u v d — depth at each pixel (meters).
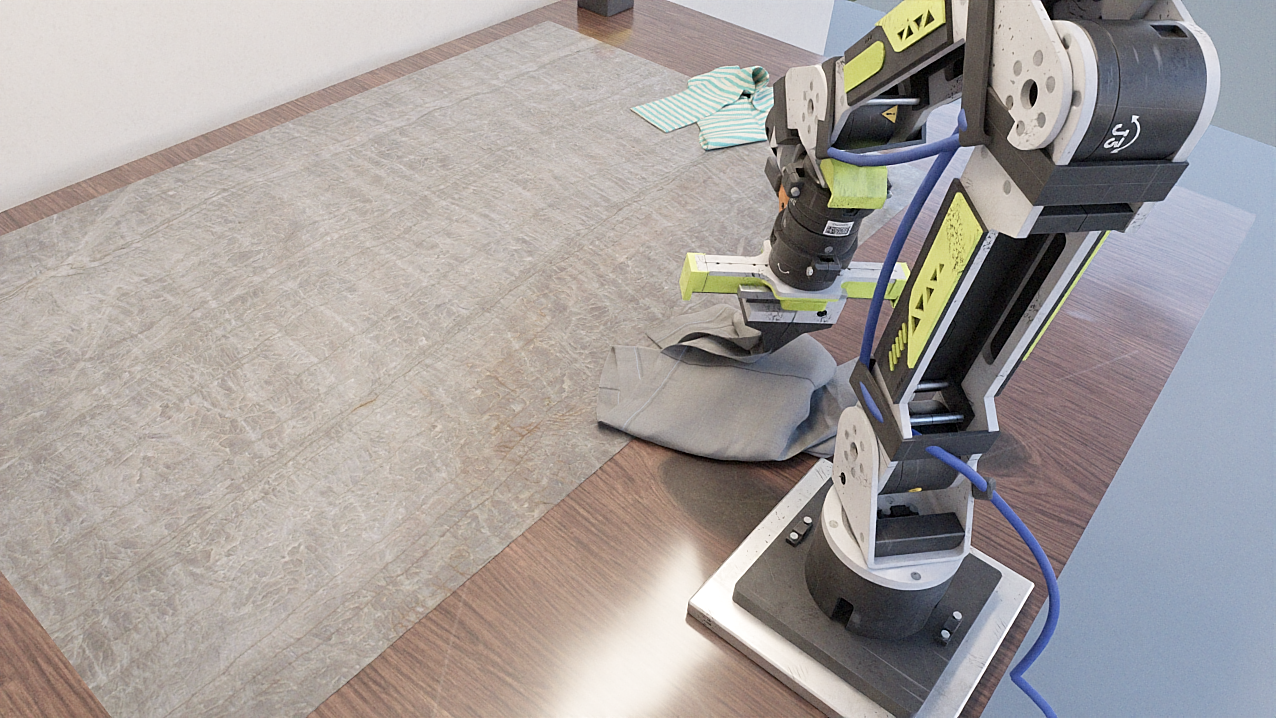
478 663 0.599
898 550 0.552
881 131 0.578
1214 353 2.156
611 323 0.867
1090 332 0.895
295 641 0.603
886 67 0.479
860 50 0.510
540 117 1.171
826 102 0.564
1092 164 0.350
